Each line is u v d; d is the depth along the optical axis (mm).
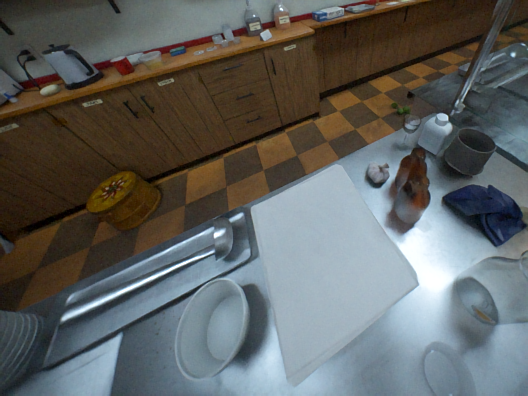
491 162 516
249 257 388
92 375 293
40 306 365
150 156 1412
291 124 1948
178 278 385
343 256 379
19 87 1092
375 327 310
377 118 1914
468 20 2688
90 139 1178
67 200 1313
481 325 299
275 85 1553
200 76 1276
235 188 1472
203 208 1371
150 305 356
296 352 289
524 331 288
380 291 334
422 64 2648
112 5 1122
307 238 410
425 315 315
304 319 316
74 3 1055
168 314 345
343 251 385
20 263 1185
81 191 1324
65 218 1402
